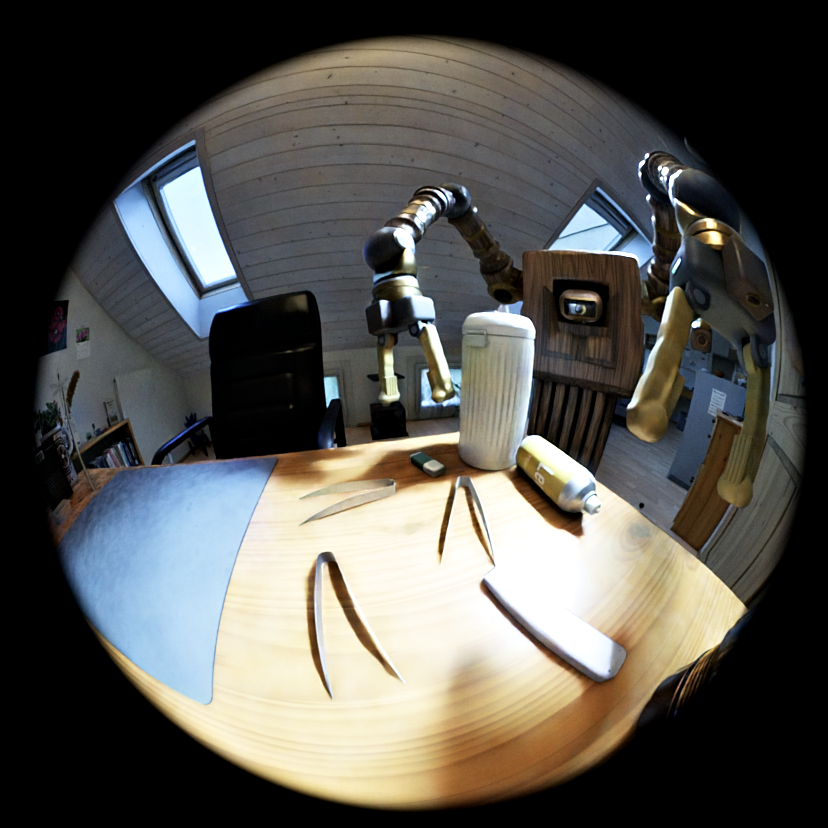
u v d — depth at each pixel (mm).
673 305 55
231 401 613
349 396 2293
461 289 1572
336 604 131
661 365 66
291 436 693
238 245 718
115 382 544
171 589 77
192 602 80
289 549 177
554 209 797
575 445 501
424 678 79
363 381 2296
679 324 54
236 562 144
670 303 57
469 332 261
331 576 156
